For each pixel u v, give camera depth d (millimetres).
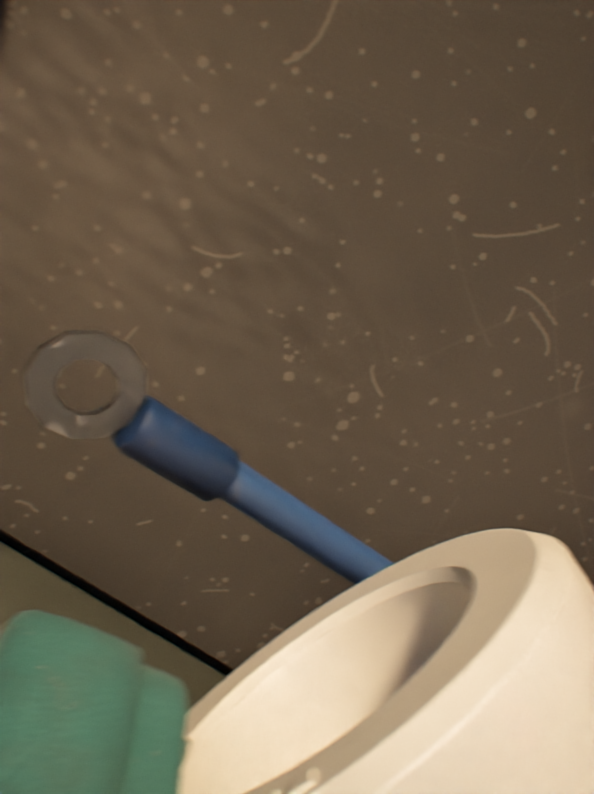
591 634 64
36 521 185
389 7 155
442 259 175
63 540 188
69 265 165
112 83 153
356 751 57
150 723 57
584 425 194
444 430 190
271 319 175
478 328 182
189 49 153
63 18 148
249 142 161
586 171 172
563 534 205
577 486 201
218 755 80
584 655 62
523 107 165
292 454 187
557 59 162
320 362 180
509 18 158
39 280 165
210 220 165
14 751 50
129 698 57
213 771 79
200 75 155
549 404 191
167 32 151
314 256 171
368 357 181
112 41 151
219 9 151
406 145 165
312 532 102
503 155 168
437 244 173
